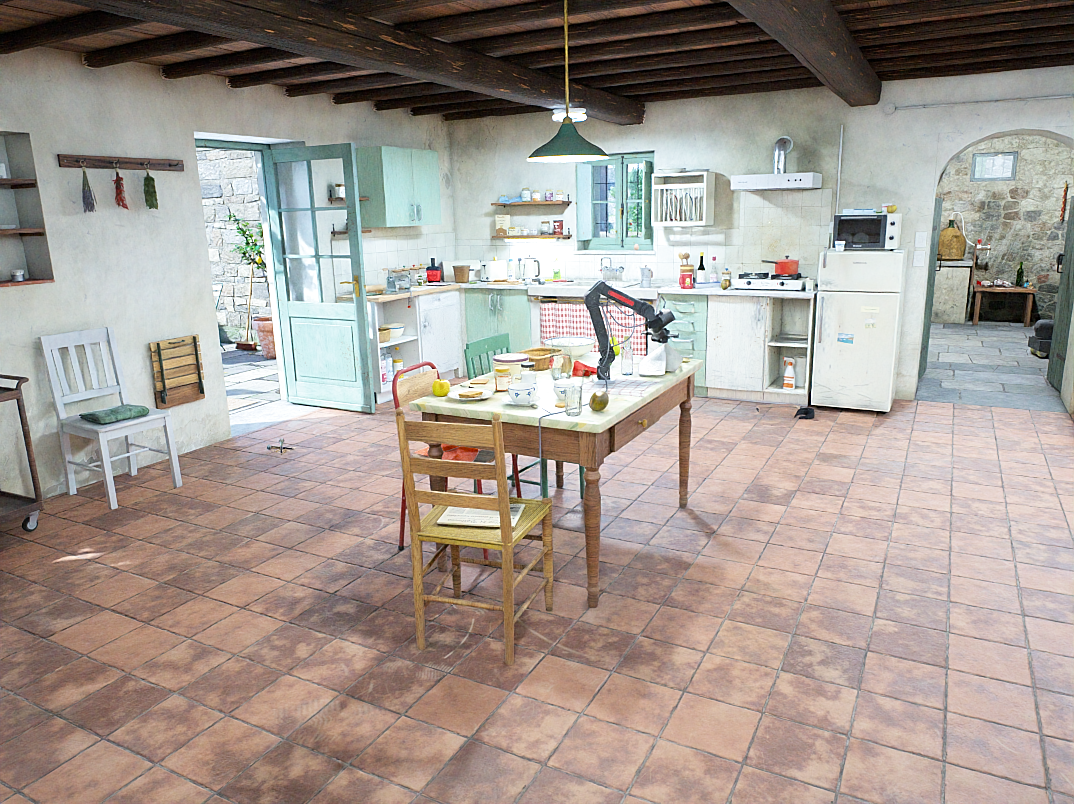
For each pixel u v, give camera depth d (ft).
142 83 15.148
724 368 19.920
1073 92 16.731
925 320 21.364
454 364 23.390
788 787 6.700
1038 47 15.190
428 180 22.026
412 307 21.636
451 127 24.280
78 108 14.094
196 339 16.557
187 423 16.812
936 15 11.876
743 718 7.625
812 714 7.656
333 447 16.936
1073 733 7.263
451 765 7.078
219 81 16.711
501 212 24.126
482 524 8.798
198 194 16.521
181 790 6.839
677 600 9.960
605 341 10.932
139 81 15.088
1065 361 19.399
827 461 15.185
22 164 13.688
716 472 14.724
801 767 6.935
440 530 8.753
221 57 14.596
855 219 18.062
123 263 15.158
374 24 11.365
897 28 13.507
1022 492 13.308
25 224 14.054
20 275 13.737
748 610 9.668
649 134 21.367
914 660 8.517
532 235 23.064
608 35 12.766
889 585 10.203
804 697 7.925
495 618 9.639
